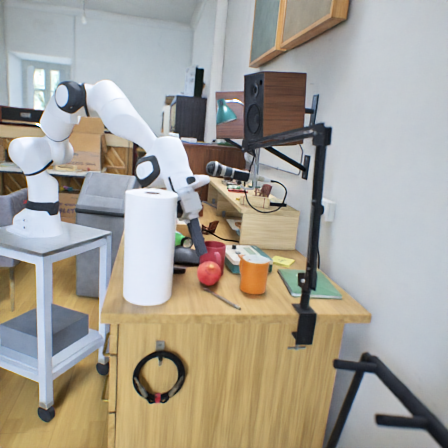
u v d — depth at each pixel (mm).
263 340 1097
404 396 766
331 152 1396
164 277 988
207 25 5091
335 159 1363
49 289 1427
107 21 6679
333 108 1396
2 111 3687
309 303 1089
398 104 1025
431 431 687
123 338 1023
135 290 977
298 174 1683
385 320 1038
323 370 1159
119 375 1049
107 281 1749
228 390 1120
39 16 6491
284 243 1583
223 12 3658
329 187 1399
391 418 683
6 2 6343
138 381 1017
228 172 1331
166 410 1101
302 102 1462
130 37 6801
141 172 1180
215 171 1312
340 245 1300
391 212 1033
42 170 1484
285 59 1941
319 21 1388
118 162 4057
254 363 1112
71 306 2525
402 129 1003
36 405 1633
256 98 1451
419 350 905
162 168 1154
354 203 1223
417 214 933
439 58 883
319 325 1116
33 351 1577
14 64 6776
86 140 3508
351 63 1282
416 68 960
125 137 1287
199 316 968
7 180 3918
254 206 1568
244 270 1111
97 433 1515
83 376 1845
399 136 1014
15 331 1595
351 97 1272
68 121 1415
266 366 1121
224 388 1116
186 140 2702
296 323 1021
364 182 1171
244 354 1098
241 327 1075
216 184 2141
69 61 6920
